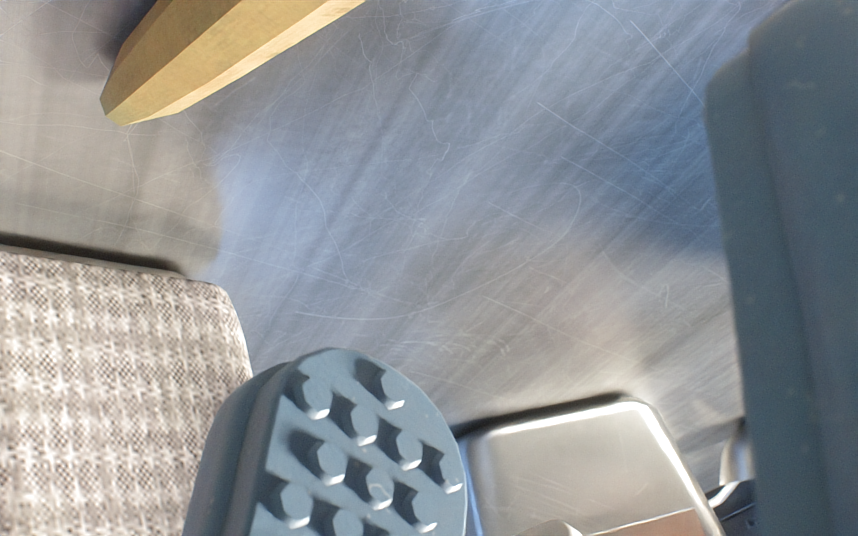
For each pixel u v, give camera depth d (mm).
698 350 507
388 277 323
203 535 65
